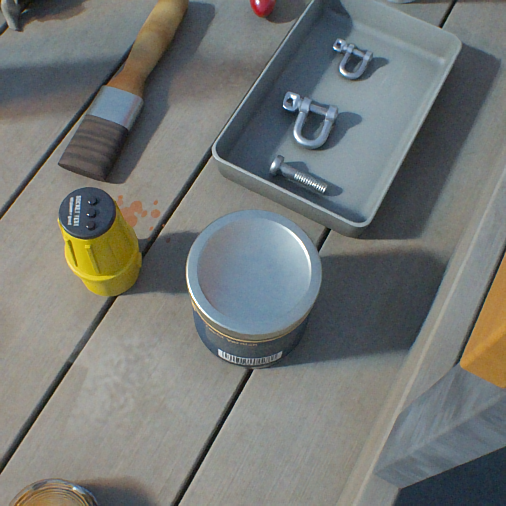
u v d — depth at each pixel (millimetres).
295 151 580
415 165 582
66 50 622
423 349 425
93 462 475
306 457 481
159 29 605
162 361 506
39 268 532
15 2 614
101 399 493
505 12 659
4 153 575
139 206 557
